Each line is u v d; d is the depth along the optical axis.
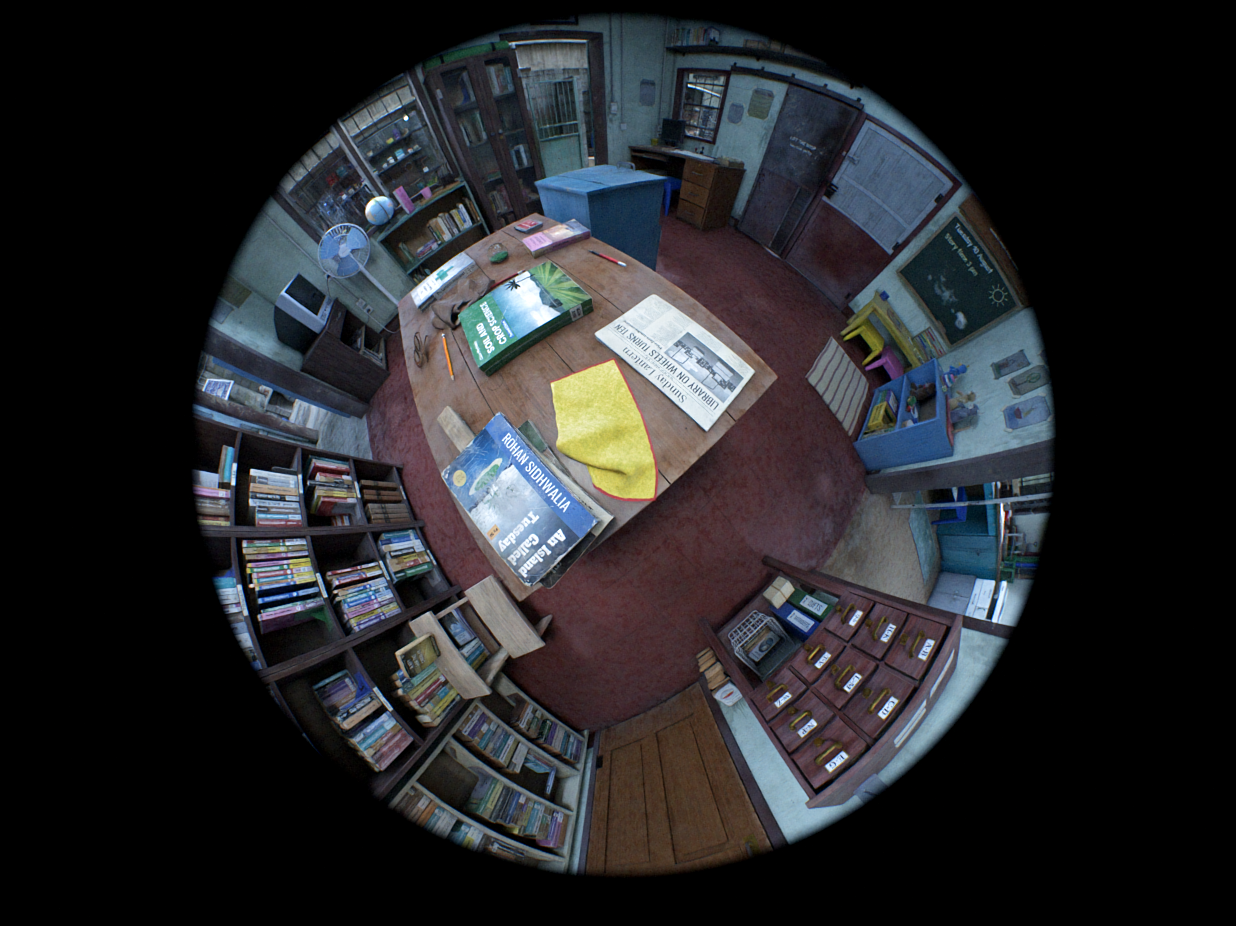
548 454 0.333
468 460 0.268
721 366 0.391
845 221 0.750
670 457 0.359
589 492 0.346
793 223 1.146
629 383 0.388
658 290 0.444
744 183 1.145
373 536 0.641
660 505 1.054
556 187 0.429
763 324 1.319
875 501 1.019
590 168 0.481
